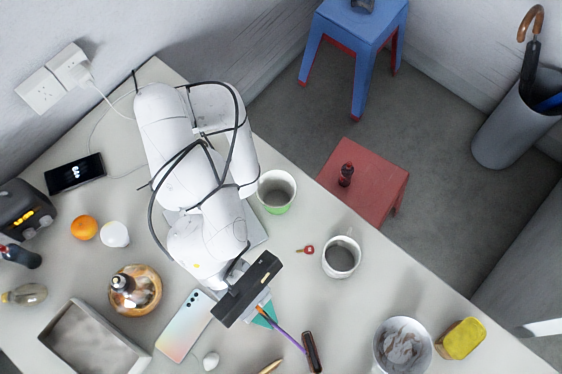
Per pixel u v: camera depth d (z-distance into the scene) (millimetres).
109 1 1174
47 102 1171
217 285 755
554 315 1035
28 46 1070
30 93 1111
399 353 1113
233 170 966
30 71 1117
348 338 1129
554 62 1729
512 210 2020
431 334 1133
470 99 2186
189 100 833
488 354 1116
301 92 2232
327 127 2165
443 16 1926
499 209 2022
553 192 1985
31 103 1132
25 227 1151
